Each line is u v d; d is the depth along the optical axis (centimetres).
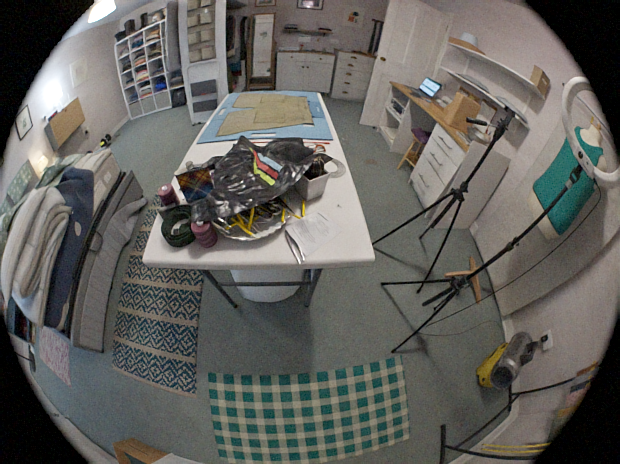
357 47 247.2
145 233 125.9
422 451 59.8
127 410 53.2
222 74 176.7
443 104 147.4
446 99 141.2
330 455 63.6
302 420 76.6
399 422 75.3
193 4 81.0
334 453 64.4
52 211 39.4
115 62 139.6
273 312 109.8
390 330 109.1
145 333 88.1
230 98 99.4
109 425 36.8
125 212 116.1
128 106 222.3
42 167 65.5
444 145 125.1
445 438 61.1
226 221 45.9
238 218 47.9
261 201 44.3
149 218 133.7
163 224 45.5
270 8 173.6
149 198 145.1
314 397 84.9
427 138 148.3
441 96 172.4
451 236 155.5
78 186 63.8
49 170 52.5
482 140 97.2
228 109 89.2
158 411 62.1
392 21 120.7
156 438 49.1
